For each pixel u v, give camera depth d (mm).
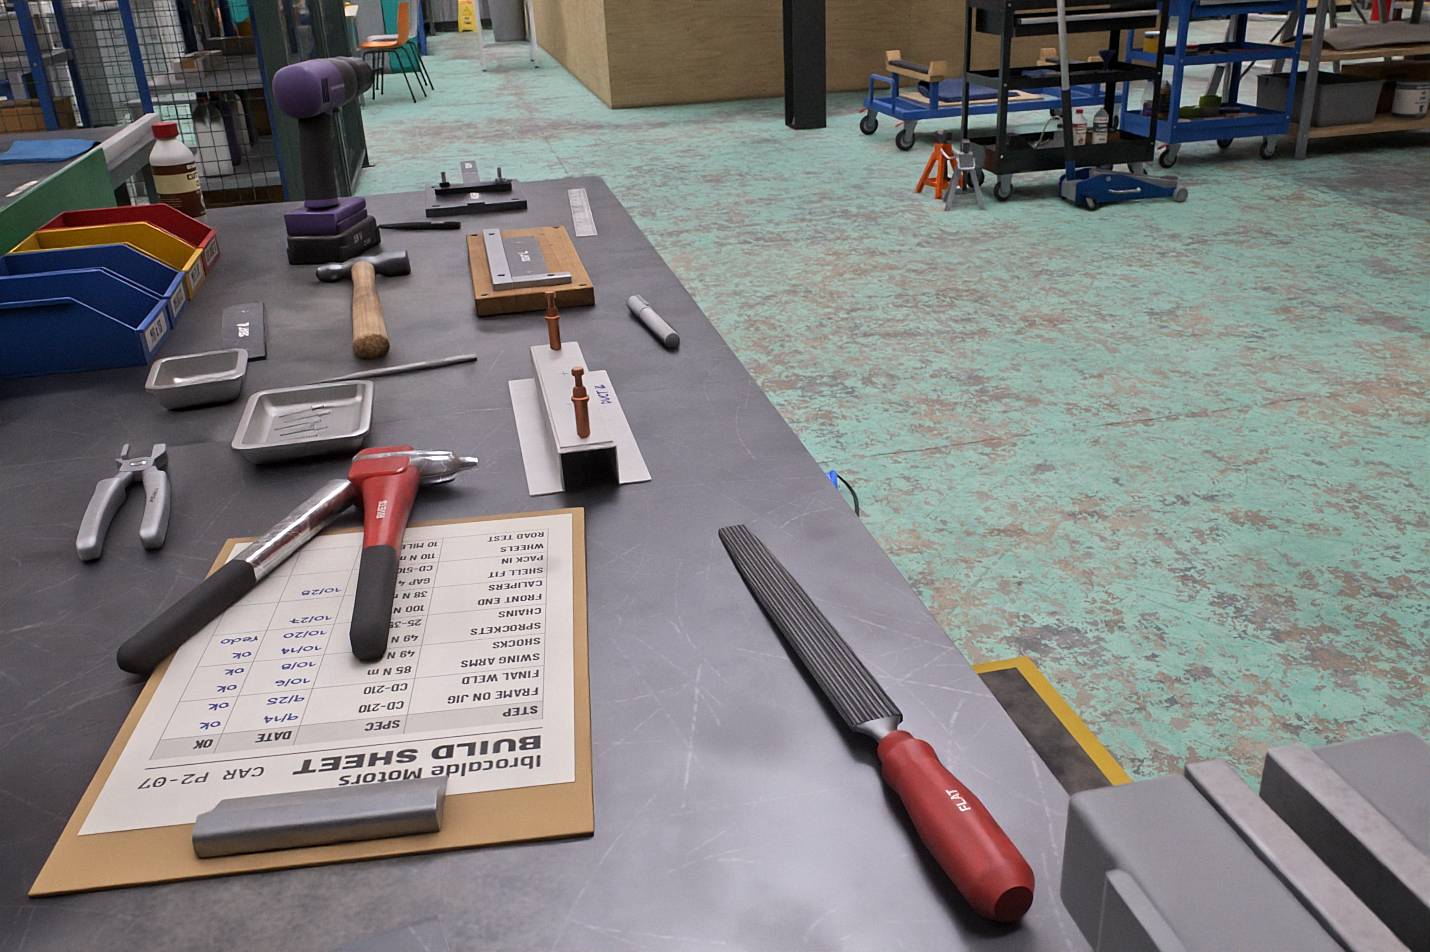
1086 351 3760
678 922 465
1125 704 2084
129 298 1199
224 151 4403
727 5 9306
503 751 562
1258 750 1955
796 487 819
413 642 653
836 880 482
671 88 9461
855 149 7285
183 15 5045
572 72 11886
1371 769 278
